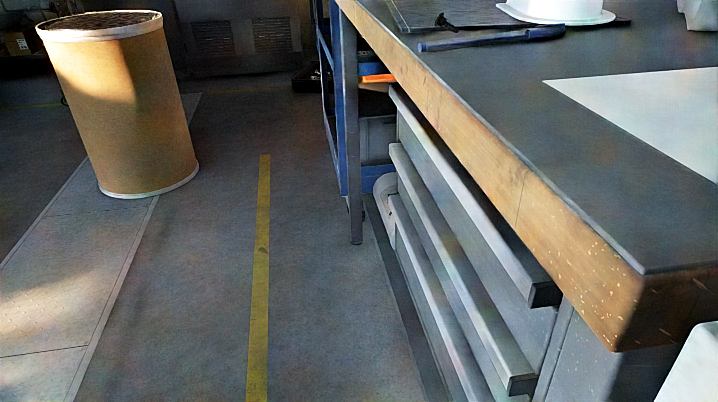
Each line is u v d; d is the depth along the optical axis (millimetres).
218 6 2967
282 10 3043
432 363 915
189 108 2737
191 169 1977
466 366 439
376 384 1083
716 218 167
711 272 149
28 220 1733
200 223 1685
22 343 1214
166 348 1191
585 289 174
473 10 528
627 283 150
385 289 1360
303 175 1984
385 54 485
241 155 2171
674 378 134
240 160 2125
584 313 176
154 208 1783
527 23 456
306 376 1107
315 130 2407
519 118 255
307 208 1755
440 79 322
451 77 323
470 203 364
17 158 2206
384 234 1294
